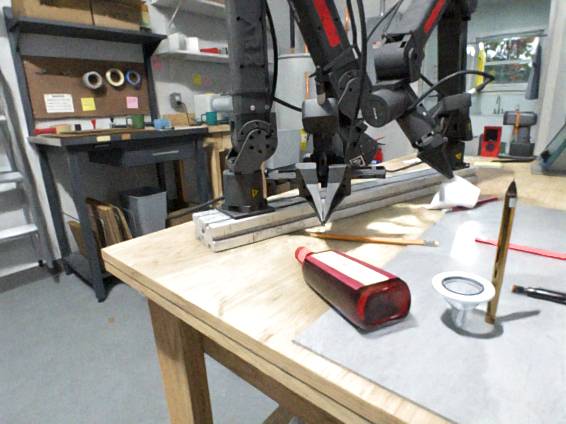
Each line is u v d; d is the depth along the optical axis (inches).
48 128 74.76
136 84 91.92
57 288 79.42
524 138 46.93
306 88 120.00
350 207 24.56
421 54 24.14
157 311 20.61
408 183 27.84
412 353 10.59
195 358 20.56
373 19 114.32
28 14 64.64
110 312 69.27
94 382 50.79
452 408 8.54
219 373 52.31
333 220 23.80
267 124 19.10
